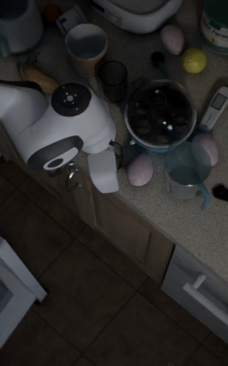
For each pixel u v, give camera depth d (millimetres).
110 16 1488
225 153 1418
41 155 1080
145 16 1446
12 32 1425
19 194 2356
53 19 1507
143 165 1349
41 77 1438
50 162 1098
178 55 1506
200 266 1469
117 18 1480
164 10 1455
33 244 2290
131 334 2175
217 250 1343
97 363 2143
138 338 2170
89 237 2296
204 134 1380
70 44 1438
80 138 1103
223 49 1481
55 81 1443
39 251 2281
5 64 1505
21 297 2006
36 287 1948
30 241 2294
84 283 2239
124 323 2189
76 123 1058
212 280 1510
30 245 2289
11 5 1482
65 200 2143
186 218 1368
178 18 1543
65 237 2297
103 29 1534
